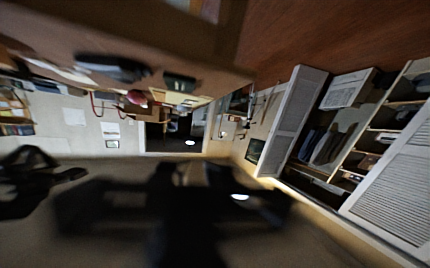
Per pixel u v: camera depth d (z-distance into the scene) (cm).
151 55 18.6
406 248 79.9
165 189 5.9
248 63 132.2
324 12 68.3
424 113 77.3
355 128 154.6
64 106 185.3
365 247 93.6
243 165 262.1
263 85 193.8
